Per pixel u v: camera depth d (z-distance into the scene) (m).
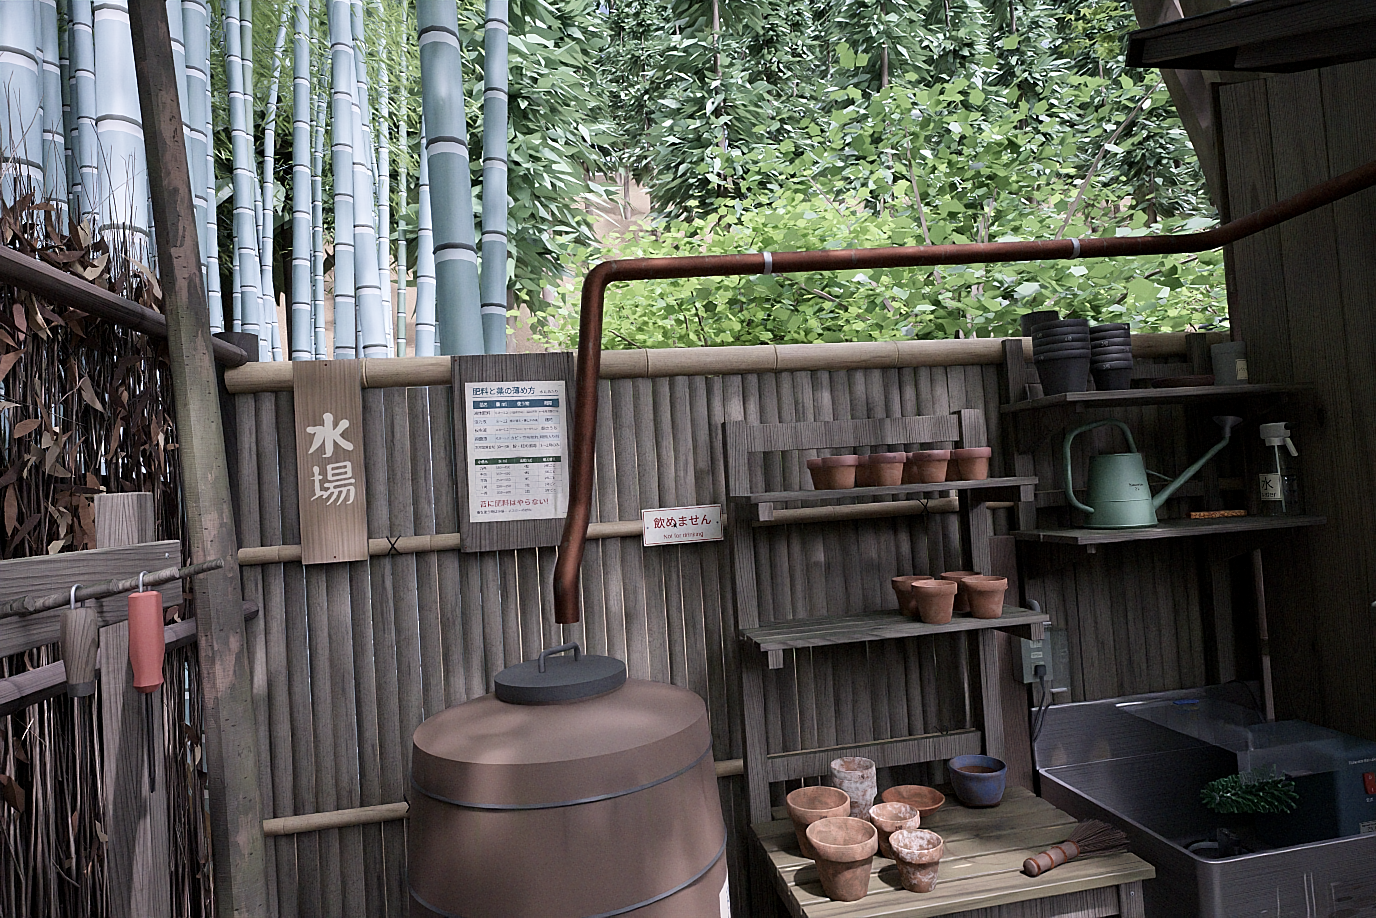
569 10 28.185
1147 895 1.533
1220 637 2.015
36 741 1.068
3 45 2.841
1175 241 1.940
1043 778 1.843
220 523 1.133
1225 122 2.007
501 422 1.735
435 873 1.212
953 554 1.952
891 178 29.741
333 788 1.686
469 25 17.907
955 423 1.852
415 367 1.725
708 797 1.328
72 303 1.112
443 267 2.626
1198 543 2.085
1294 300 1.853
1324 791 1.659
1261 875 1.406
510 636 1.758
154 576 0.814
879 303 11.637
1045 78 41.713
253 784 1.126
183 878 1.518
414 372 1.725
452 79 2.704
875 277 9.762
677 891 1.223
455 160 2.665
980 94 10.700
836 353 1.896
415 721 1.715
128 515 0.939
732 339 10.388
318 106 8.968
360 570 1.708
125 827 0.923
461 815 1.191
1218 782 1.710
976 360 1.972
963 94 34.238
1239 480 2.078
